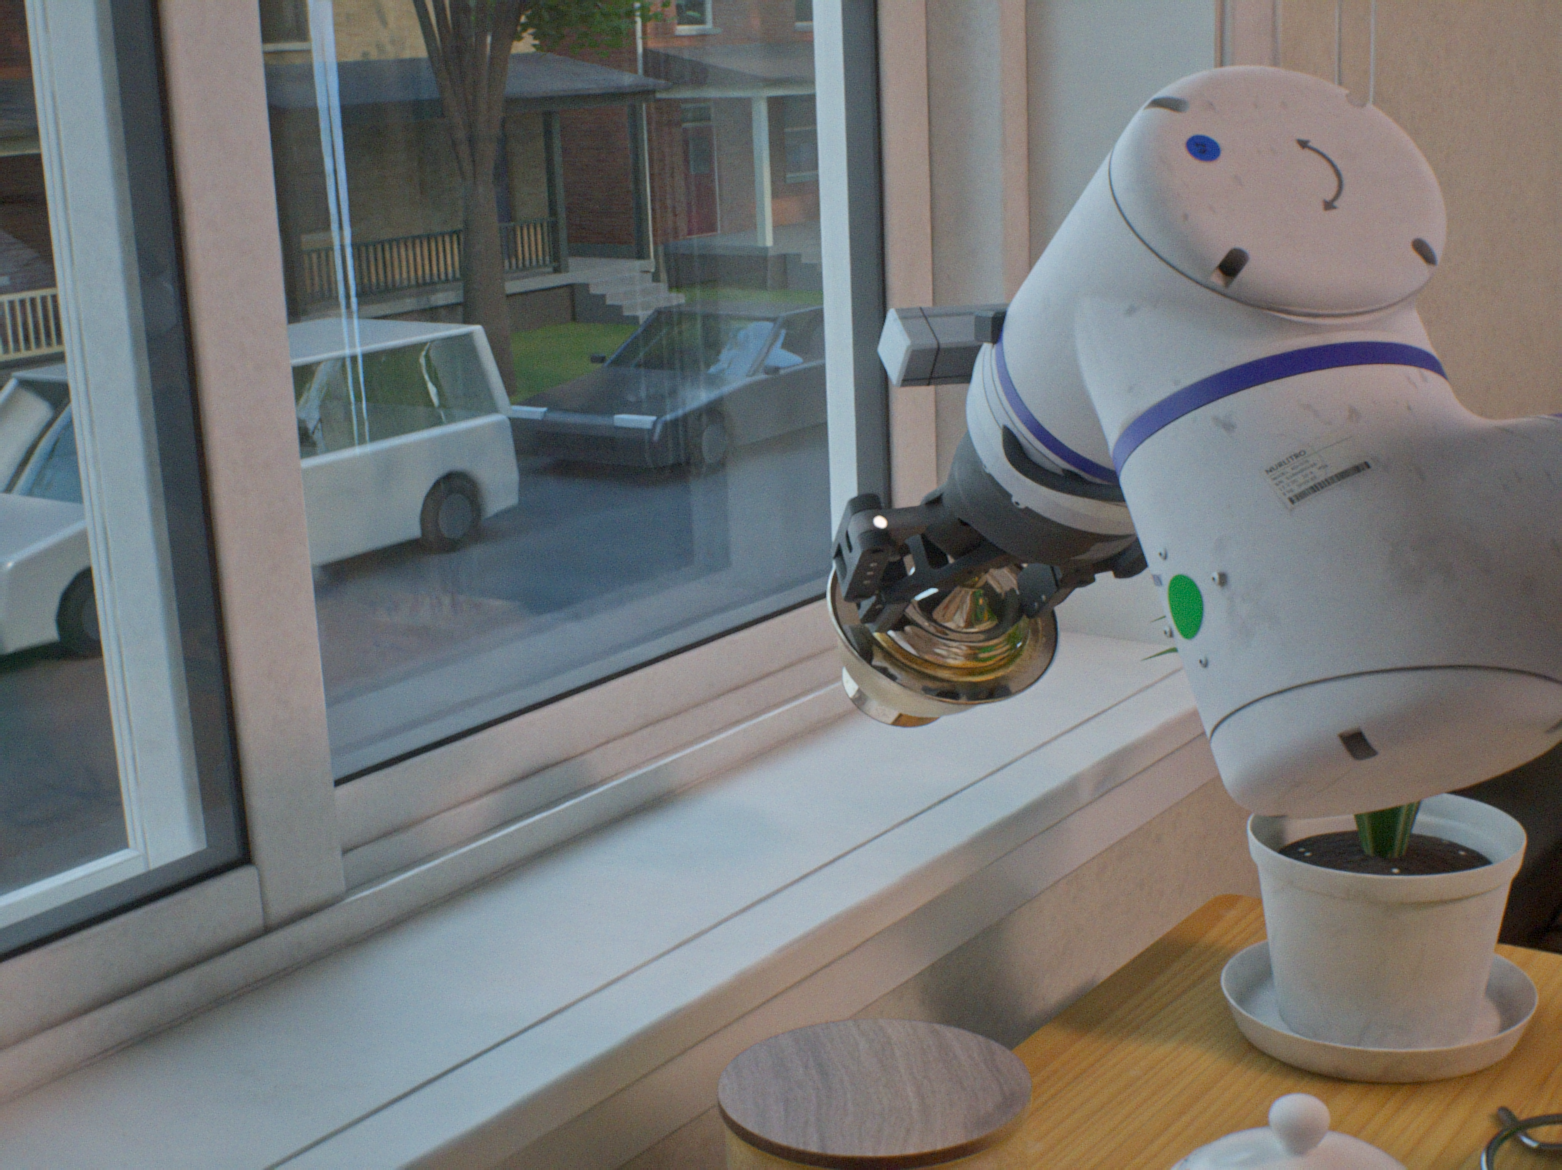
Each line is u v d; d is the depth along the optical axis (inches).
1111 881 49.28
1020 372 28.66
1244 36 48.56
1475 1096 37.65
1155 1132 36.89
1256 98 25.91
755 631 48.23
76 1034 32.22
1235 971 41.62
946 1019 43.94
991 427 29.81
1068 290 27.01
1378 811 38.88
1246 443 24.61
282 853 35.59
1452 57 60.43
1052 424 28.54
